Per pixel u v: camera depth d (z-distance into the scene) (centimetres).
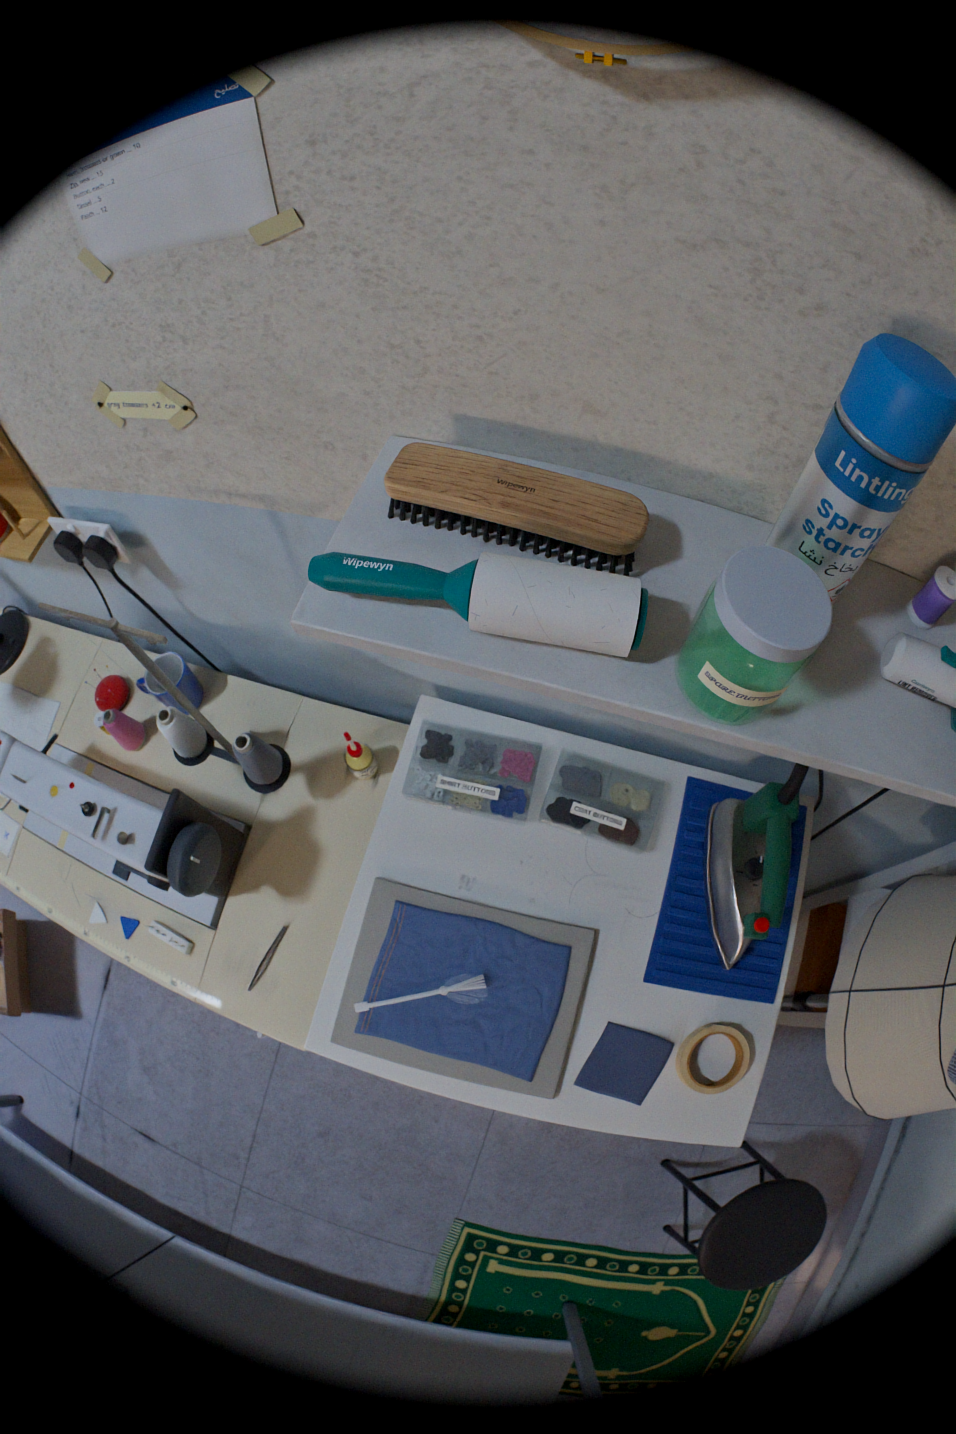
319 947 87.6
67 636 109.3
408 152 25.3
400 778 88.1
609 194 26.0
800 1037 146.5
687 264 29.0
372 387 45.5
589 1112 69.6
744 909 73.4
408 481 42.5
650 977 76.6
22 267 32.8
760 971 76.4
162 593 92.1
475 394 44.1
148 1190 121.9
